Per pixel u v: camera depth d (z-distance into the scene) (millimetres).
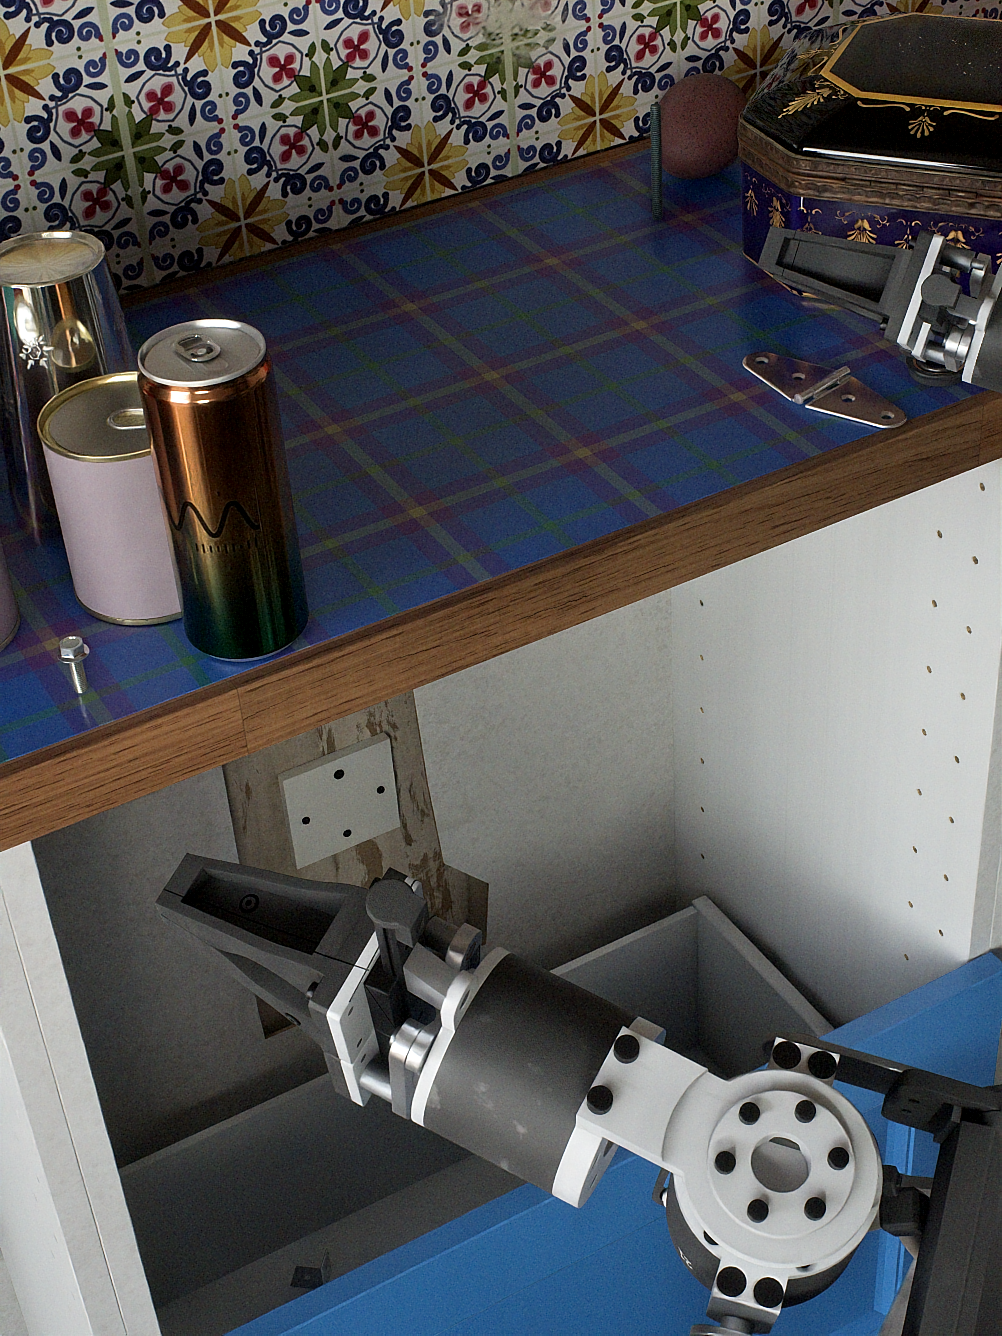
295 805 1520
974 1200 577
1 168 1166
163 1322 1583
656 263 1234
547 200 1309
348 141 1266
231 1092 1620
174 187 1225
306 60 1225
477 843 1614
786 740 1499
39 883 959
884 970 1490
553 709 1580
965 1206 577
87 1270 1111
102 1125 1060
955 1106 596
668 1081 575
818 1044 603
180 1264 1579
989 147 1104
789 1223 557
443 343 1175
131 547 955
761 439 1076
